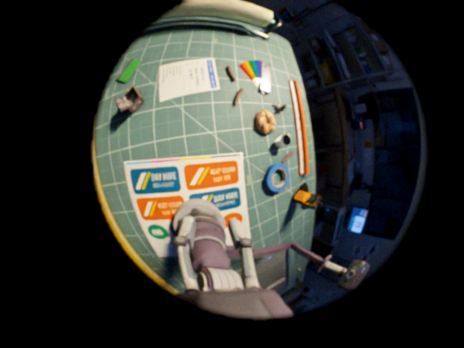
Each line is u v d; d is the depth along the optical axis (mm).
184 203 285
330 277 1736
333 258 1968
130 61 137
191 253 149
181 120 299
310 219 665
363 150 1516
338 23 962
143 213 212
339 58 1188
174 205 280
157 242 218
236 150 399
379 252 879
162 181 265
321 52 1447
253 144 435
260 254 280
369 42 645
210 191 348
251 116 429
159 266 184
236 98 383
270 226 481
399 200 860
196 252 149
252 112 432
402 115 5470
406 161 5255
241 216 405
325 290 1292
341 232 1793
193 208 275
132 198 195
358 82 1298
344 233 1826
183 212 258
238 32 380
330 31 1224
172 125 284
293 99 544
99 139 111
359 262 125
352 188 1504
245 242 81
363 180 1546
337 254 1885
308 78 1880
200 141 334
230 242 374
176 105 286
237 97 384
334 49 1224
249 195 425
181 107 296
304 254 296
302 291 977
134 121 208
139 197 213
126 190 185
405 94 3324
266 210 468
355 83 1353
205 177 341
